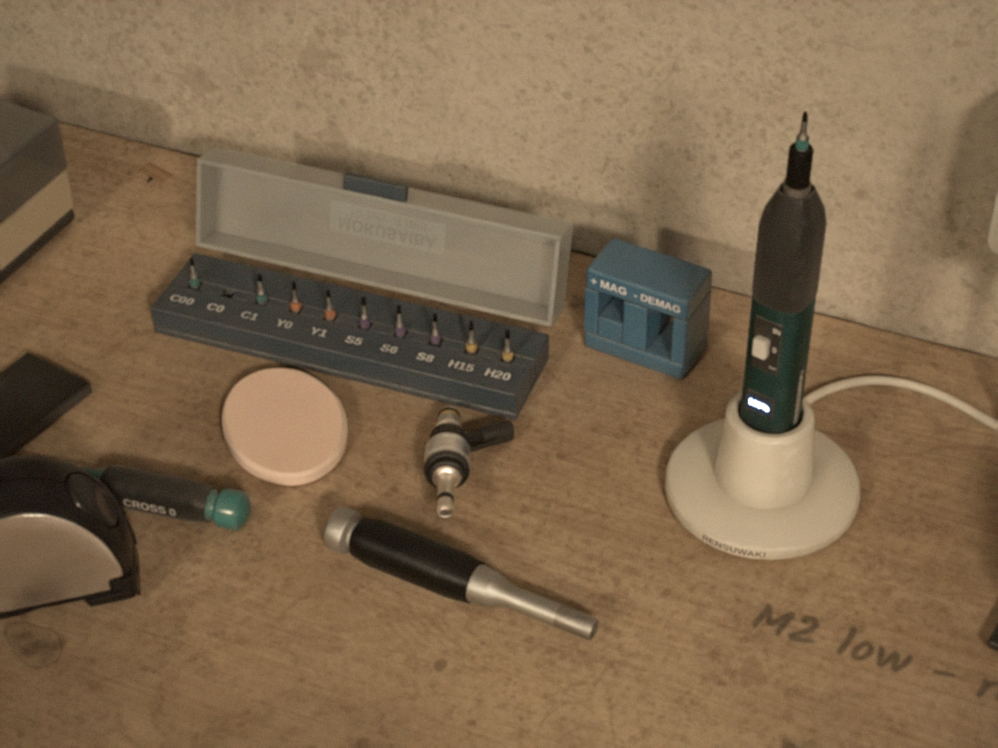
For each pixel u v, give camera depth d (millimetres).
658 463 851
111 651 771
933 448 857
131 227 985
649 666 763
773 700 750
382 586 796
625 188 936
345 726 742
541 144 940
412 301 938
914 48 826
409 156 979
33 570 764
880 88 844
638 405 880
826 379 892
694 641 773
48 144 1042
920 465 849
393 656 768
